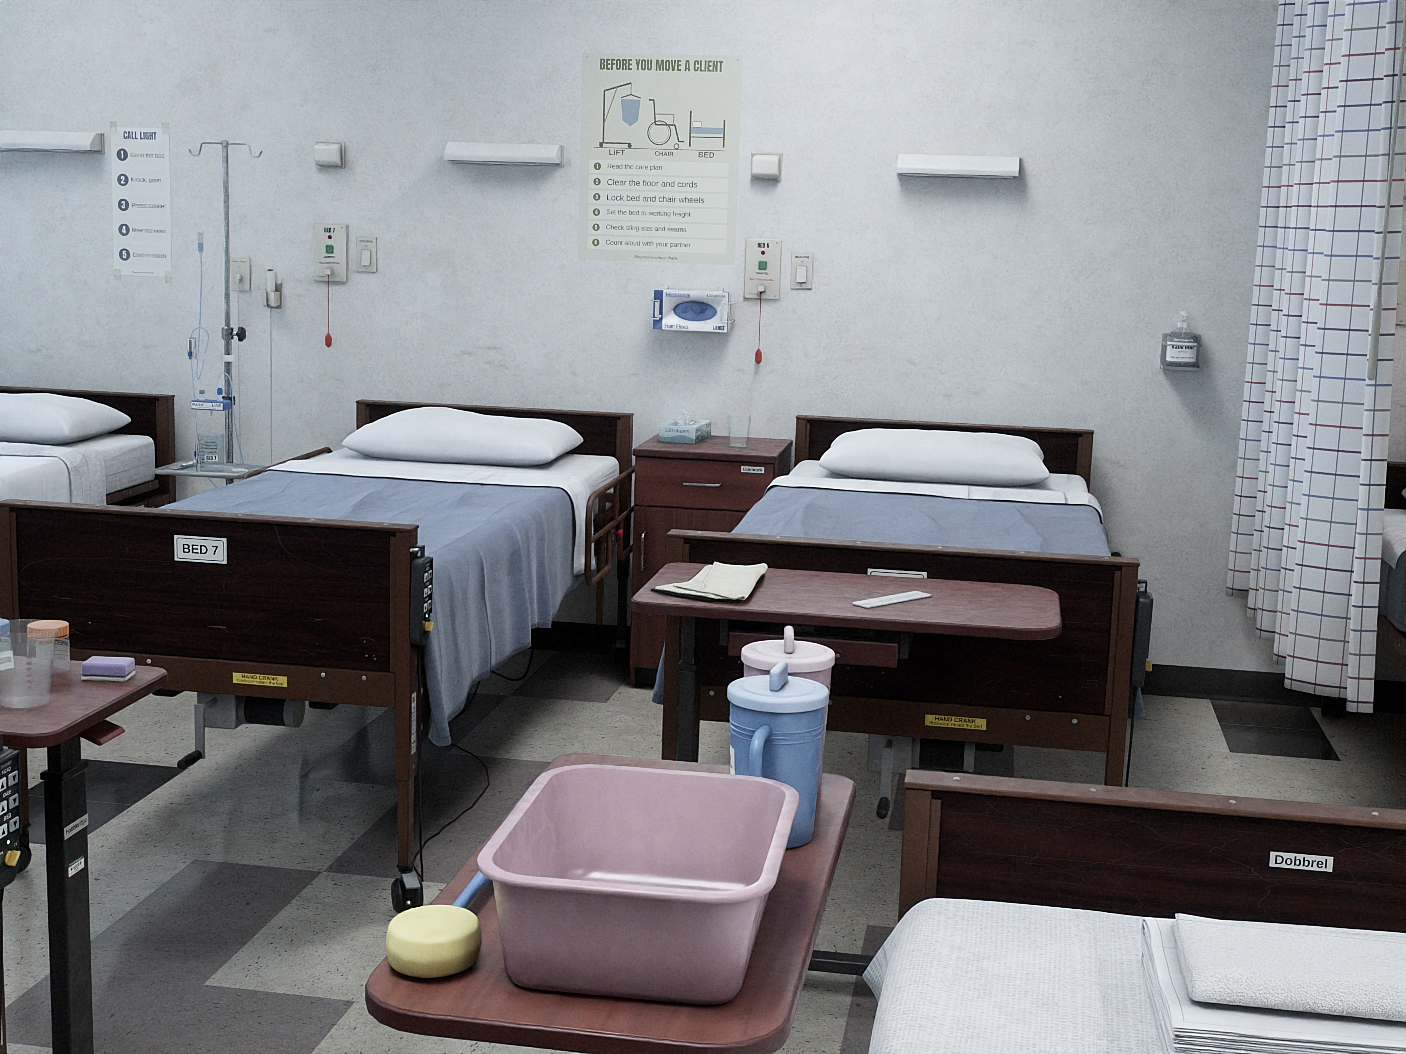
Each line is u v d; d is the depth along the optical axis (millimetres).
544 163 5746
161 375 6181
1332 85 4472
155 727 5081
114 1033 3239
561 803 1834
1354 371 4298
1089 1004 1837
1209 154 5470
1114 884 2135
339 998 3409
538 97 5797
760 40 5646
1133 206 5534
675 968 1554
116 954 3572
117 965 3522
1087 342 5625
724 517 5480
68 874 2664
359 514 4488
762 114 5682
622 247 5828
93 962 3532
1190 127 5467
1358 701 4289
